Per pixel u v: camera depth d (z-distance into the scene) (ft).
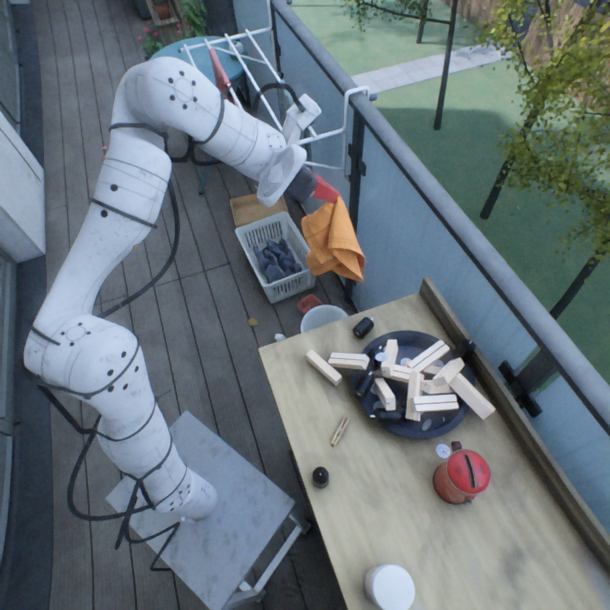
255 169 1.861
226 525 3.284
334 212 2.408
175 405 6.295
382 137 3.821
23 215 7.785
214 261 7.815
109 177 1.460
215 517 3.320
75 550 5.306
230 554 3.172
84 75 11.931
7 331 6.916
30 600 5.083
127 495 3.450
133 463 1.979
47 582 5.153
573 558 2.623
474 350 3.190
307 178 1.951
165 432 2.088
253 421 6.083
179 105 1.454
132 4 14.370
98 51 12.675
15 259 8.005
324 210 2.410
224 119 1.639
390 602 2.032
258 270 7.624
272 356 3.517
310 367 3.439
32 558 5.301
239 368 6.563
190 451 3.618
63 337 1.452
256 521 3.287
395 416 2.946
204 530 3.274
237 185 8.947
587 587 2.554
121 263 7.921
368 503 2.860
